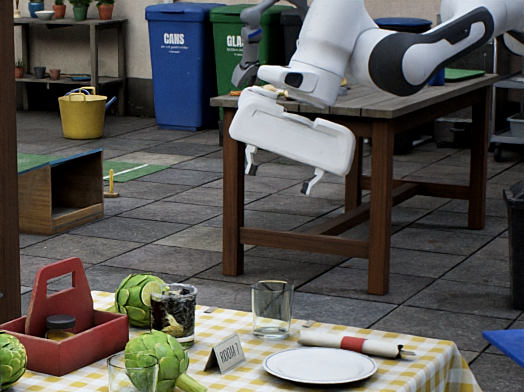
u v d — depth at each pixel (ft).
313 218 23.205
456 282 18.941
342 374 7.425
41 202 22.223
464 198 22.197
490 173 27.142
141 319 8.350
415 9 31.179
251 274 19.614
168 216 23.572
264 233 19.169
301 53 7.127
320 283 19.051
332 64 7.076
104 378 7.544
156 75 33.184
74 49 36.434
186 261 20.440
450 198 24.720
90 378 7.548
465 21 7.138
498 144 28.306
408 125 18.658
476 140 21.822
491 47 29.042
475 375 15.029
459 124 31.110
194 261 20.431
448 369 7.984
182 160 29.067
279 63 32.096
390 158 17.979
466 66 29.447
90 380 7.514
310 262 20.228
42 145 31.385
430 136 31.360
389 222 18.221
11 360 7.181
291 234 18.946
